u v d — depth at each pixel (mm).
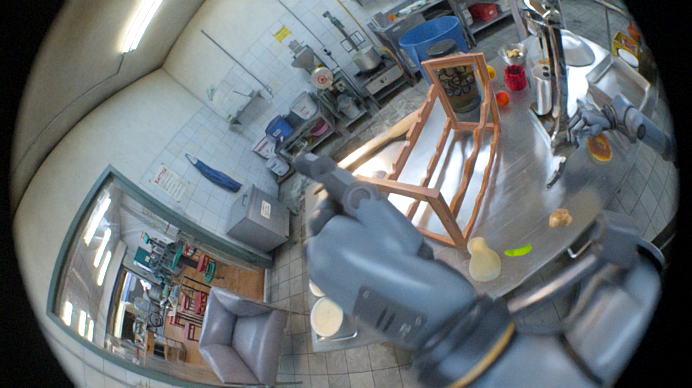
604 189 225
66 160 580
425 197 307
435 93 562
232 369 944
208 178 2216
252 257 2183
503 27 1887
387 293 93
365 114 2852
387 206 115
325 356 1282
